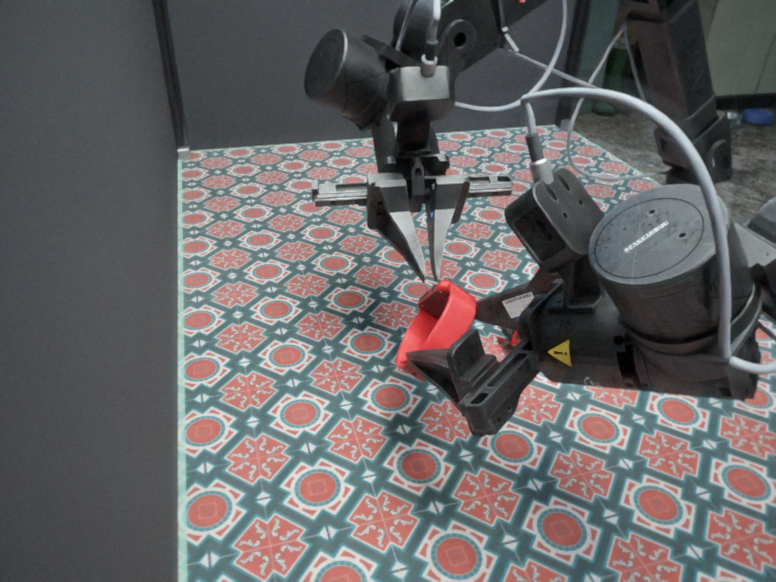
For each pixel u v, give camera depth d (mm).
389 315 647
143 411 348
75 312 229
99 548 218
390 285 696
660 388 325
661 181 2936
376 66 507
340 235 795
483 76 1110
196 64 966
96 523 219
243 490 454
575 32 1097
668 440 507
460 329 427
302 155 1033
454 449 492
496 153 1065
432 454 487
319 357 585
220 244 767
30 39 218
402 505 446
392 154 508
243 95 1011
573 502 452
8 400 153
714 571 408
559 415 528
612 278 274
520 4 537
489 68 1105
